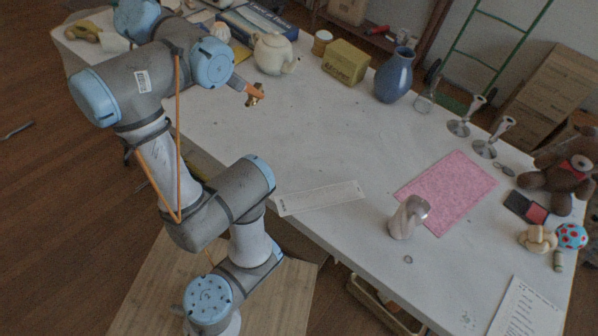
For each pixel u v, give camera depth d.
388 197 0.982
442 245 0.910
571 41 2.099
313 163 1.017
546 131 2.173
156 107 0.392
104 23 1.288
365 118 1.176
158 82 0.384
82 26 1.166
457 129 1.198
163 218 0.464
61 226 1.537
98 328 1.313
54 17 2.478
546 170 1.049
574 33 2.066
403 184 1.020
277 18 1.398
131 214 1.625
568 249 0.938
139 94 0.371
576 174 0.966
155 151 0.408
